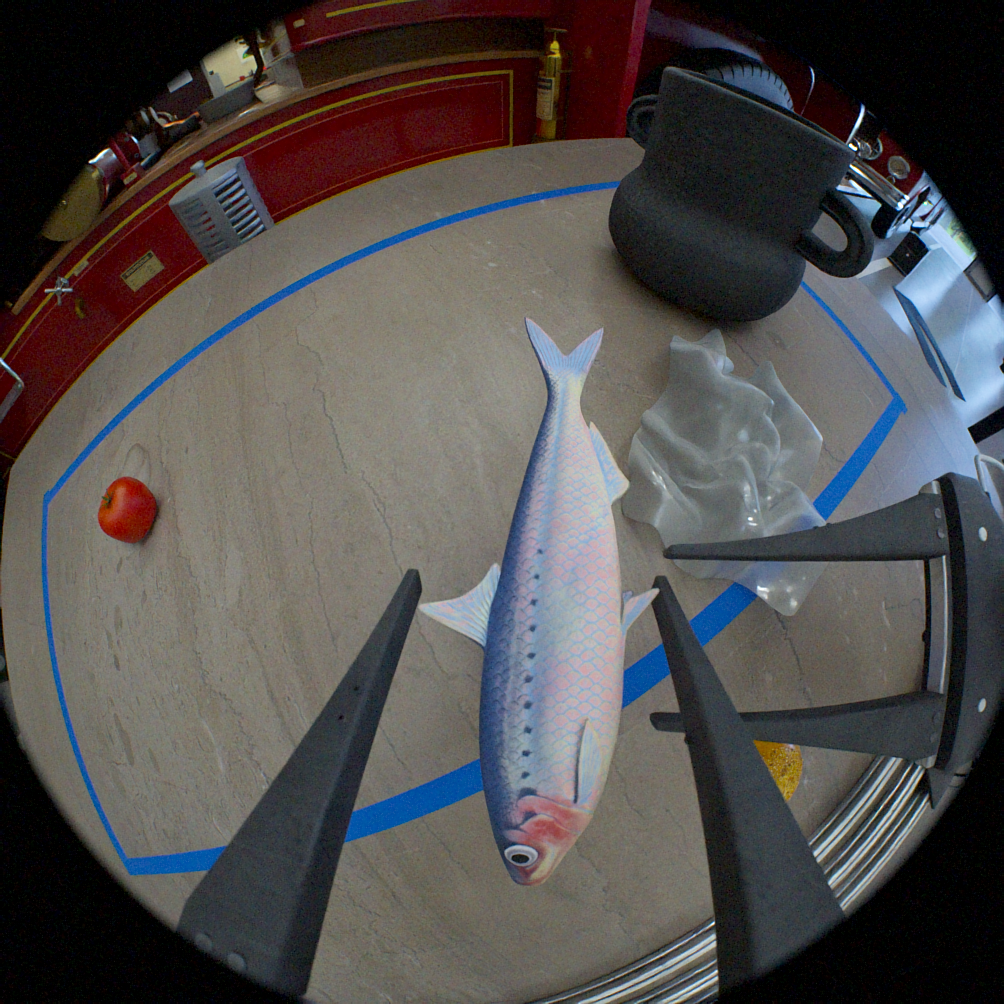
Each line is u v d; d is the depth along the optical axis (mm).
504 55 460
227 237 432
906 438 278
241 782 189
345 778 64
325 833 51
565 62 442
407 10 275
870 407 289
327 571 242
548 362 149
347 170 627
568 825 92
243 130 387
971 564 63
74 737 174
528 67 515
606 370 291
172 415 291
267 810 50
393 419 278
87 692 196
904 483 259
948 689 60
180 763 188
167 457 275
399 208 386
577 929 153
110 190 300
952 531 74
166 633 223
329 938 142
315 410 283
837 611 224
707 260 230
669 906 155
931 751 53
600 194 397
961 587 66
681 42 441
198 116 515
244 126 379
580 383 145
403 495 259
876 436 276
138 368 321
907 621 214
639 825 184
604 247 349
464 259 341
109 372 327
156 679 210
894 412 289
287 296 335
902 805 147
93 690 198
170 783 179
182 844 158
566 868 174
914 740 59
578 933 151
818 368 302
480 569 242
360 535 250
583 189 400
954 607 68
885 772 153
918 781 152
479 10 317
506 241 351
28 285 273
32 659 195
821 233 1681
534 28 451
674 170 195
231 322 328
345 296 328
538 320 309
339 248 360
